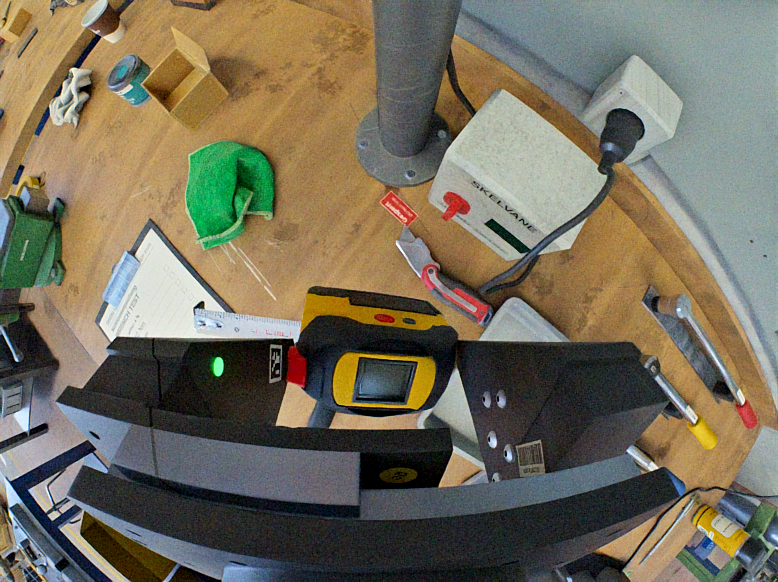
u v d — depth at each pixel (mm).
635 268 384
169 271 383
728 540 287
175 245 385
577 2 162
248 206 375
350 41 367
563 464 58
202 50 273
